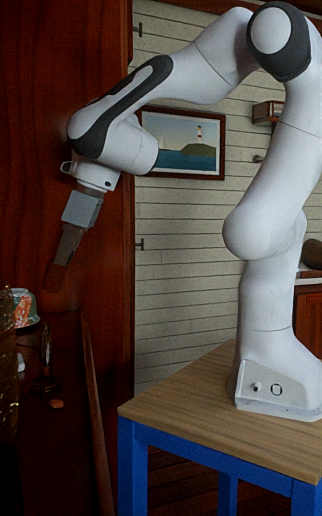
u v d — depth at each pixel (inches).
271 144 30.59
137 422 30.77
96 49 46.19
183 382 35.29
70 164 38.02
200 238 80.08
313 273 69.69
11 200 44.92
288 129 29.44
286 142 29.54
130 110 31.70
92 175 36.62
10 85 43.41
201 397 33.08
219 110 78.02
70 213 36.82
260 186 29.91
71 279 48.54
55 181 46.39
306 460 26.39
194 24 74.01
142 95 31.10
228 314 85.03
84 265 48.89
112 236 49.69
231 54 30.58
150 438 30.34
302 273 68.77
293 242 32.98
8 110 43.65
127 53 47.61
